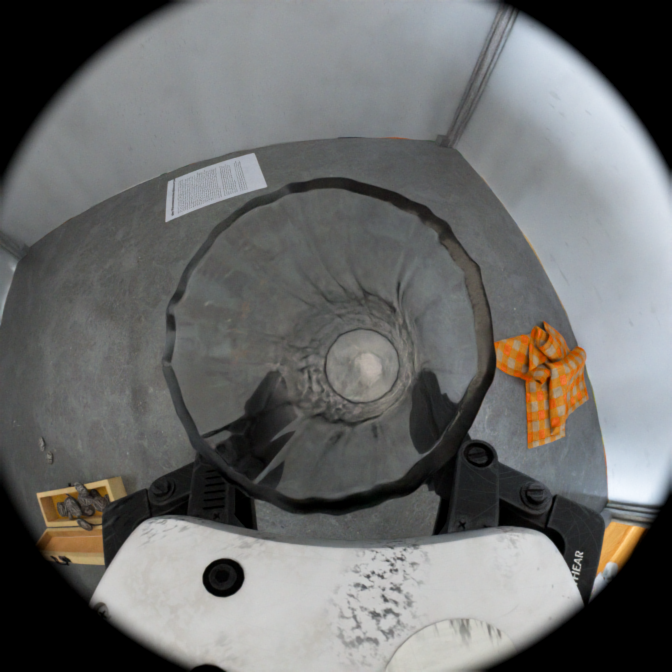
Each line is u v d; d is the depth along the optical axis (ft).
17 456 0.578
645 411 0.647
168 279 1.066
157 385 0.897
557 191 1.022
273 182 1.337
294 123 1.378
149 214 1.208
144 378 0.898
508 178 1.356
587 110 0.541
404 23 0.711
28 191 0.716
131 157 1.097
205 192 1.282
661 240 0.467
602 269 0.887
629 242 0.663
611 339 0.902
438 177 1.509
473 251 1.285
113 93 0.623
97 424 0.789
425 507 0.826
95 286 1.017
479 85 1.095
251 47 0.756
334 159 1.464
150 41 0.466
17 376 0.748
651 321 0.617
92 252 1.091
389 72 1.078
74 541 0.446
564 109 0.674
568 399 1.011
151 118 0.923
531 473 0.883
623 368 0.823
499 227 1.400
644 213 0.515
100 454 0.744
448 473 0.197
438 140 1.672
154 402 0.871
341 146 1.536
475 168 1.623
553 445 0.934
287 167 1.399
